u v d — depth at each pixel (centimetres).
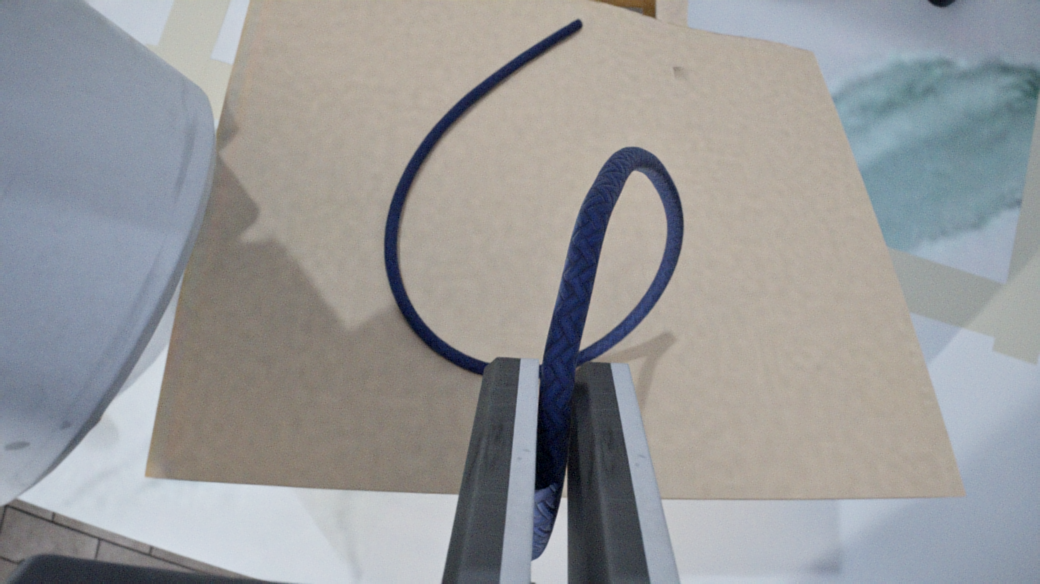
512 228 29.2
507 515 7.3
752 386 26.7
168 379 25.0
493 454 8.4
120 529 39.8
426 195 29.3
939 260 42.9
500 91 32.6
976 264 43.0
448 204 29.3
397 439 24.8
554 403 10.3
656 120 33.4
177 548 39.9
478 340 26.7
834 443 25.7
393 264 27.1
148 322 6.7
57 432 6.4
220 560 40.0
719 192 31.8
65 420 6.4
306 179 28.8
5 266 5.6
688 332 27.8
